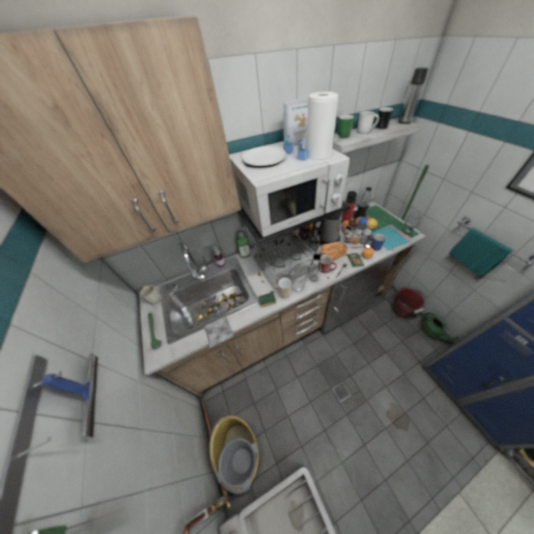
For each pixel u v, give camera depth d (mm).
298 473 1245
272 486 1353
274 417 1597
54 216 668
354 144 1139
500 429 1299
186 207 851
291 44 881
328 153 920
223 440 1484
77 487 525
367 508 1264
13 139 522
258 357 1686
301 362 1847
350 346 1912
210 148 750
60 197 644
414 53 1148
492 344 1160
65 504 482
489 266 1323
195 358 1232
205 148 743
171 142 685
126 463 712
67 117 542
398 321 2041
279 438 1513
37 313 618
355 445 1462
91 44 483
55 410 553
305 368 1813
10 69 452
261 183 814
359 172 1565
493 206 1254
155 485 802
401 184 1754
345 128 1145
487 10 973
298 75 967
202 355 1246
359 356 1851
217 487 1334
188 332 1149
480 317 1571
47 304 665
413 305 2062
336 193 1016
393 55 1103
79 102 535
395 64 1141
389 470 1368
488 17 980
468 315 1651
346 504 1281
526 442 1176
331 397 1661
